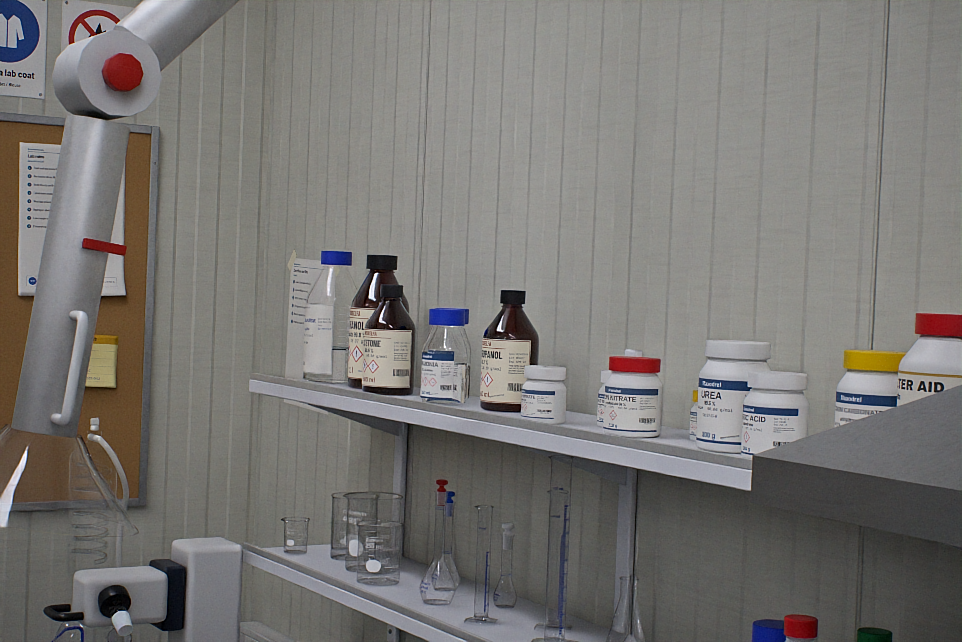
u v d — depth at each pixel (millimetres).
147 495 3321
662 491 2238
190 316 3352
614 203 2349
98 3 3222
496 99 2637
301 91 3287
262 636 3270
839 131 1956
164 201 3312
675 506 2212
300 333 3264
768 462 1342
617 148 2346
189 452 3363
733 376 1868
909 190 1857
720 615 2126
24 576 3198
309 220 3241
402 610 2350
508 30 2609
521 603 2469
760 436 1777
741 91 2113
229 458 3410
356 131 3070
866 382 1708
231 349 3402
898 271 1868
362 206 3042
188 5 1926
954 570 1788
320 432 3177
